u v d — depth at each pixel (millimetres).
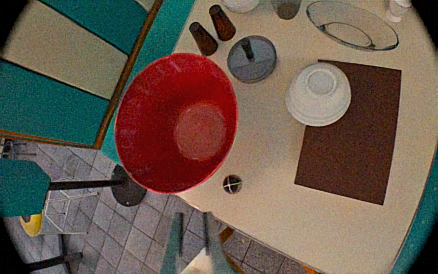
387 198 371
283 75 483
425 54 375
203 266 511
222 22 490
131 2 908
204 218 148
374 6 429
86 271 1549
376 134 366
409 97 381
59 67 750
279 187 448
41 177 828
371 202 352
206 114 532
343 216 395
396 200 364
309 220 416
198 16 599
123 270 1421
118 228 1489
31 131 730
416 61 382
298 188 434
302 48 477
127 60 1028
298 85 343
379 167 356
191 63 430
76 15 732
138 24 984
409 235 526
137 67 1001
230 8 498
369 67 387
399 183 367
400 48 398
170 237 125
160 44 972
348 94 327
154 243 1365
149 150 495
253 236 450
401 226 352
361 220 382
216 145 509
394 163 376
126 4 892
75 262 1608
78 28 758
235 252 1174
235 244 1181
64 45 737
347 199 398
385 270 347
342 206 399
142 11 975
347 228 388
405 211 354
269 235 439
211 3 590
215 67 384
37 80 695
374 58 417
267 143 472
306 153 406
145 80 460
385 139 359
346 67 403
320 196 417
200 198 507
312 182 394
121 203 1492
